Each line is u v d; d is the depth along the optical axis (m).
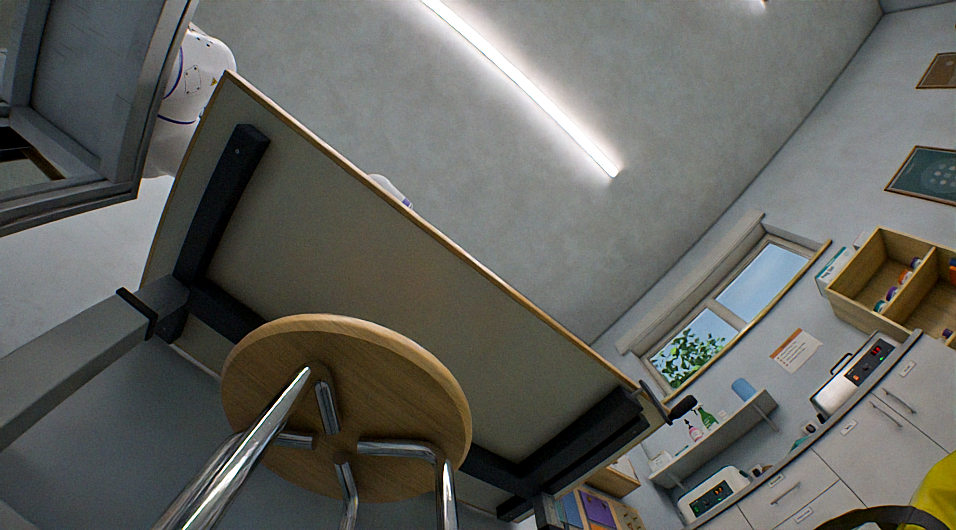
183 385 0.616
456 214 2.987
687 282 2.934
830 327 1.679
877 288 1.508
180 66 0.457
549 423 0.764
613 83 2.620
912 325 1.239
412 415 0.349
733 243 2.729
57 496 0.305
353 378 0.326
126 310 0.415
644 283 3.343
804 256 2.251
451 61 2.515
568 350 0.684
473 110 2.666
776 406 1.701
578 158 2.847
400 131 2.699
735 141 2.825
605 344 3.413
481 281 0.615
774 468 1.184
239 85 0.466
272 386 0.328
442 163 2.815
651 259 3.244
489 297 0.628
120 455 0.426
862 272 1.547
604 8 2.391
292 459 0.375
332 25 2.352
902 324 1.287
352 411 0.344
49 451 0.336
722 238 2.875
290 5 2.262
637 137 2.795
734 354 2.172
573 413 0.756
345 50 2.433
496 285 0.619
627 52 2.526
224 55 0.565
